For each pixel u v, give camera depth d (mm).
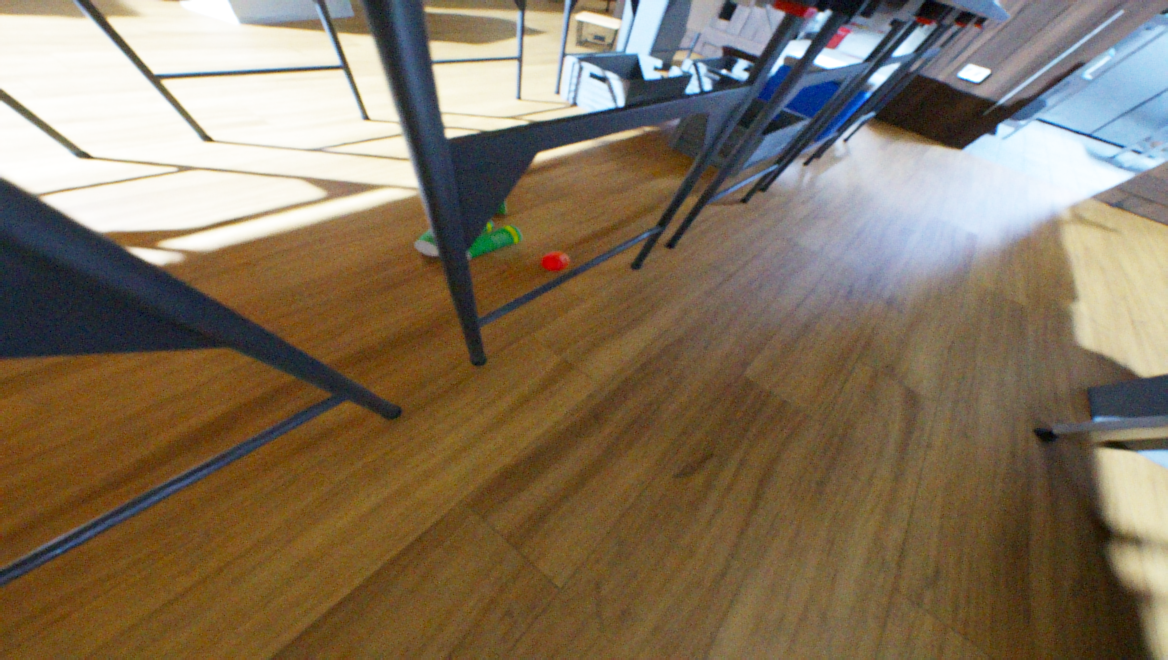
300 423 419
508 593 493
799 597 552
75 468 498
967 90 2317
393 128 1288
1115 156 3322
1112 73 3467
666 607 514
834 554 602
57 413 537
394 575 484
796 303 1036
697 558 562
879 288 1166
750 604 535
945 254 1414
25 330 174
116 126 1013
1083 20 1902
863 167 1921
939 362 977
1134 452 884
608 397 722
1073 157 3056
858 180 1779
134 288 181
